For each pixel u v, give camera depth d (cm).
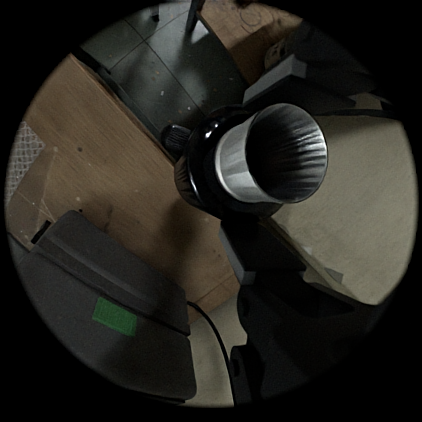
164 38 74.2
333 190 26.1
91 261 16.5
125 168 19.7
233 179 6.3
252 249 6.2
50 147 17.1
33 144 16.5
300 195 6.0
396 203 18.2
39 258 12.1
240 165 5.4
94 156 18.5
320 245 21.6
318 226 23.7
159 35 73.2
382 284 14.2
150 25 70.4
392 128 25.5
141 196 21.3
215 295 30.8
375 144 26.2
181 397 13.6
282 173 8.0
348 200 23.2
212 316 33.2
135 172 20.1
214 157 7.3
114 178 19.9
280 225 28.2
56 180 18.5
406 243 14.7
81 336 10.8
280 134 7.3
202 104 89.8
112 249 20.2
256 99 5.7
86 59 52.0
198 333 32.1
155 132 77.8
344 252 19.0
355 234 19.5
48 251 13.4
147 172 20.4
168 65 79.5
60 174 18.4
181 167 8.9
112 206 21.1
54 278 12.2
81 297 13.1
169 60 78.7
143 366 12.9
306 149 6.6
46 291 10.9
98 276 16.2
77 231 17.4
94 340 11.4
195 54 79.8
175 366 15.4
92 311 13.0
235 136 5.8
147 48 74.6
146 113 86.1
